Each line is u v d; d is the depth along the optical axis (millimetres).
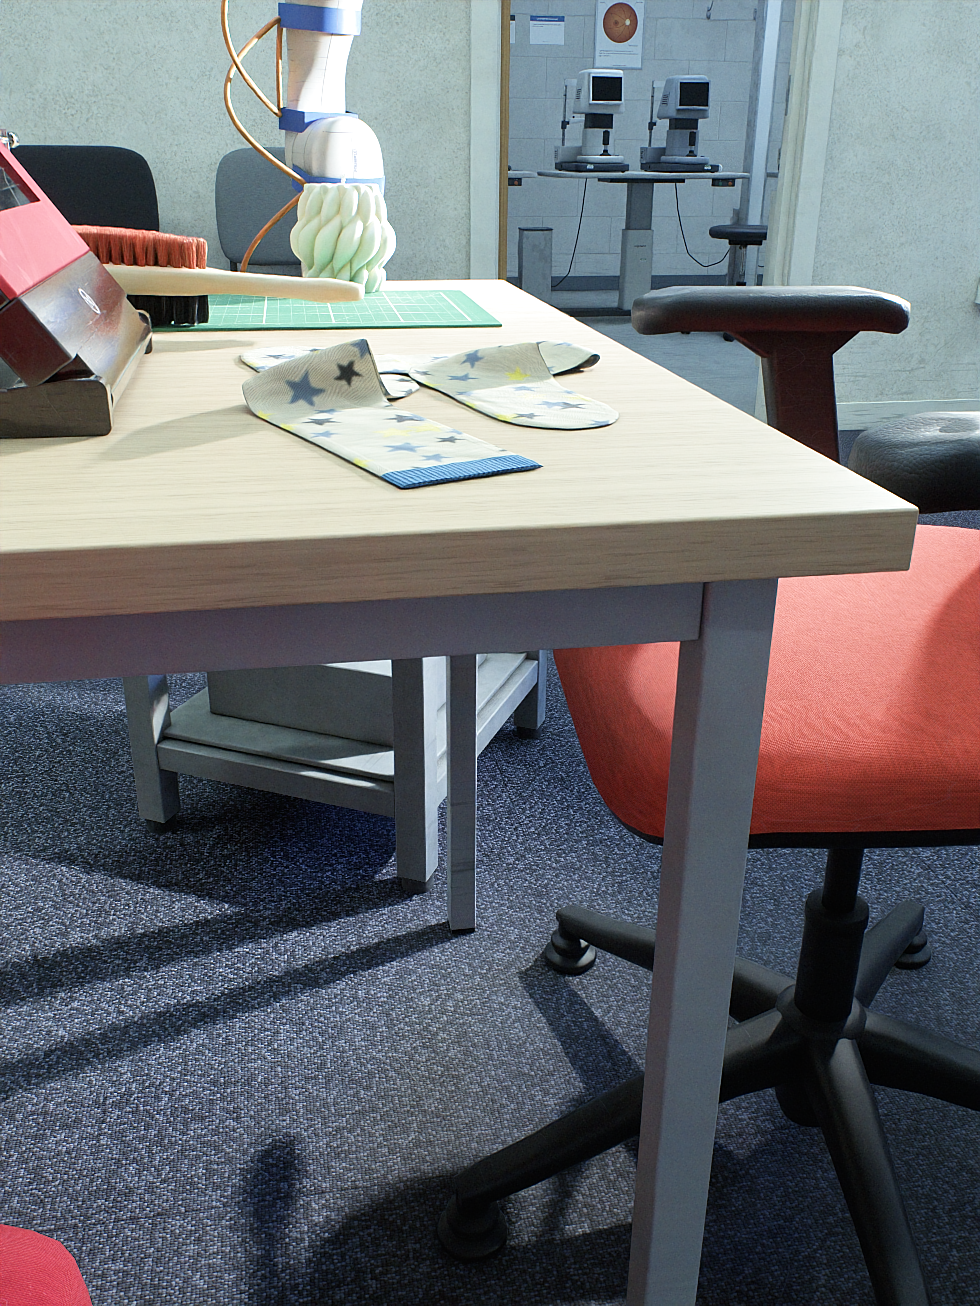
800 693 731
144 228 3112
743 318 1027
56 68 3062
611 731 782
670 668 799
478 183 3345
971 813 670
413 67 3210
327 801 1438
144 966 1311
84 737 1816
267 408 560
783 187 3544
